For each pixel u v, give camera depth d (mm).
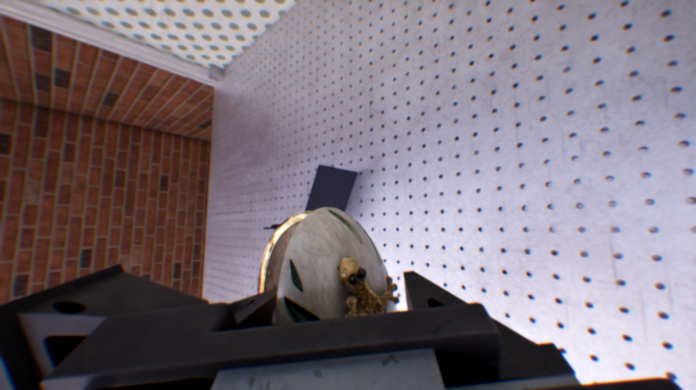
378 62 512
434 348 52
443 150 411
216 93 1044
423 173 431
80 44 1079
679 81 259
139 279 127
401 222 450
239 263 811
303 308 92
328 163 582
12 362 89
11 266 1529
